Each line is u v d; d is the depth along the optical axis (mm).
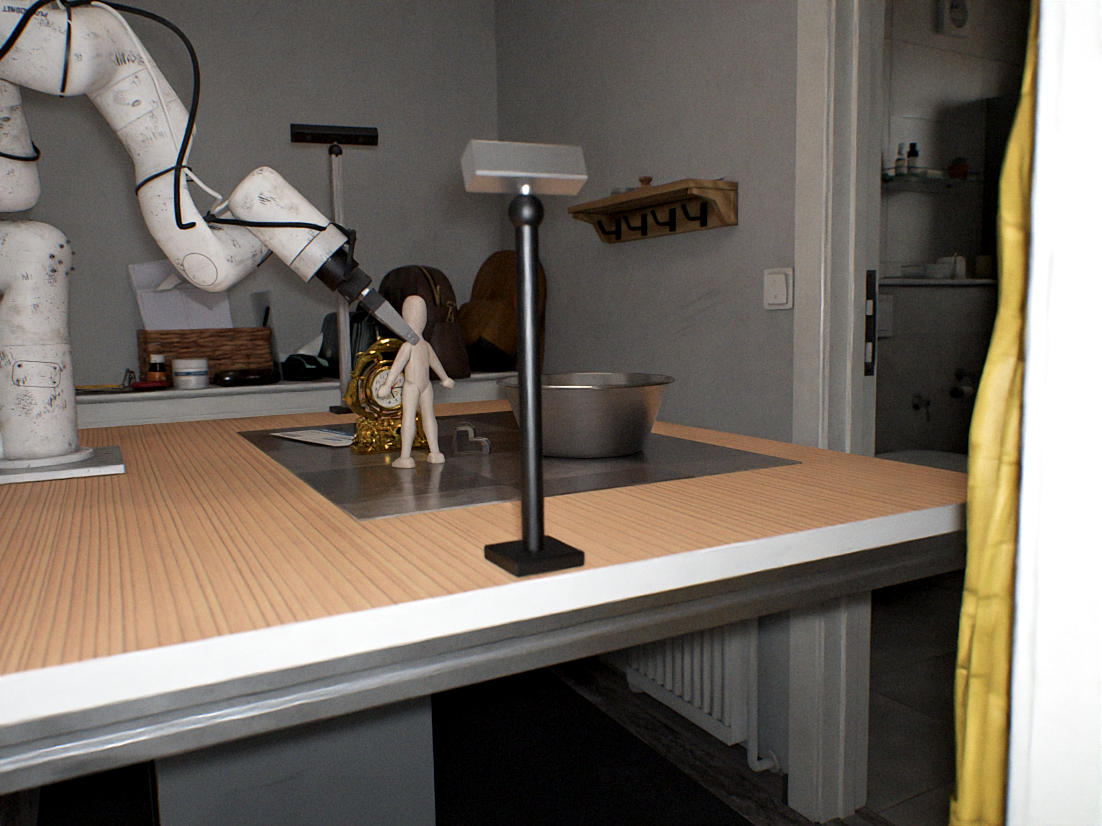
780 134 1661
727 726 1767
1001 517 488
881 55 1590
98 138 2189
